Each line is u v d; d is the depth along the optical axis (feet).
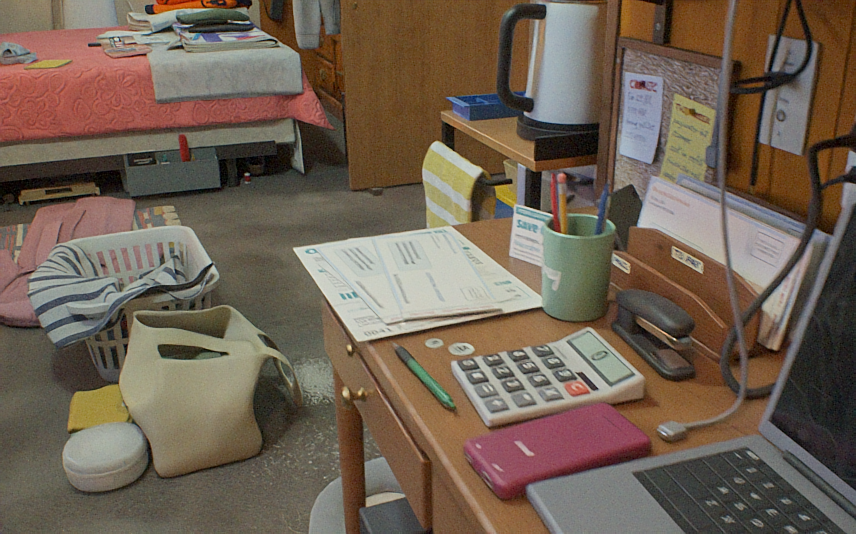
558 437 2.108
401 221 11.142
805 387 1.999
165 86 11.497
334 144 15.024
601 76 4.189
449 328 2.788
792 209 2.909
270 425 6.634
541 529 1.867
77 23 15.888
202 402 5.935
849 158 2.623
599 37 4.127
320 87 18.282
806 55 2.547
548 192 4.943
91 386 7.214
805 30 2.606
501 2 12.116
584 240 2.691
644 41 3.530
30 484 5.952
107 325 6.922
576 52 4.132
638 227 3.074
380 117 12.069
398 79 11.962
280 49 12.419
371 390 2.837
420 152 12.502
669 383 2.451
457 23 11.985
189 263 8.337
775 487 1.924
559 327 2.791
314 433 6.524
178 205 11.806
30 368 7.509
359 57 11.638
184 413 5.892
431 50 11.987
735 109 3.102
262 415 6.769
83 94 11.189
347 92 11.755
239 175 13.195
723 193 1.941
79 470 5.738
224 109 11.918
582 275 2.743
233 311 6.860
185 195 12.237
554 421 2.175
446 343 2.689
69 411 6.846
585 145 4.054
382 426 2.766
